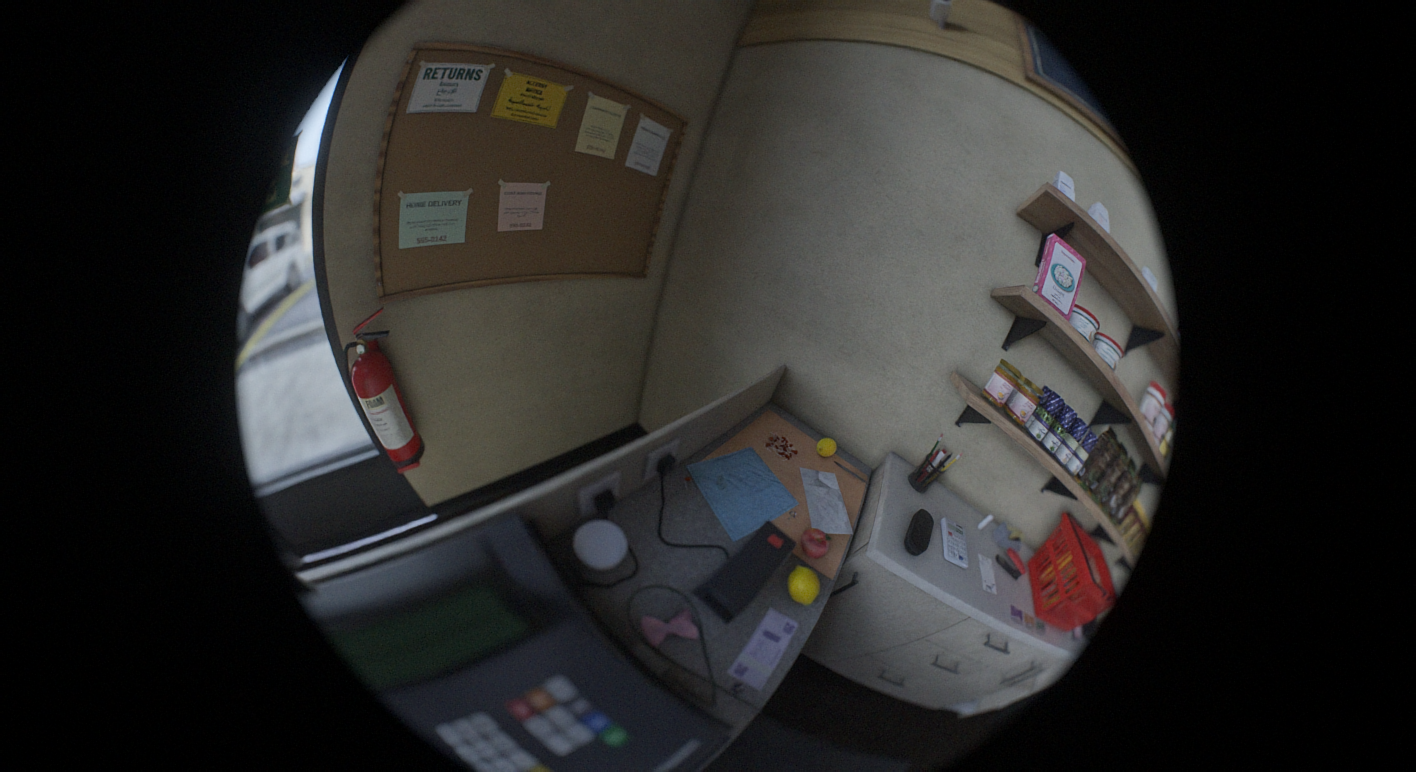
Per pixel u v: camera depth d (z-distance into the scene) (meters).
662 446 0.495
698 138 0.884
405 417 0.444
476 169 0.408
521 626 0.122
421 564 0.084
